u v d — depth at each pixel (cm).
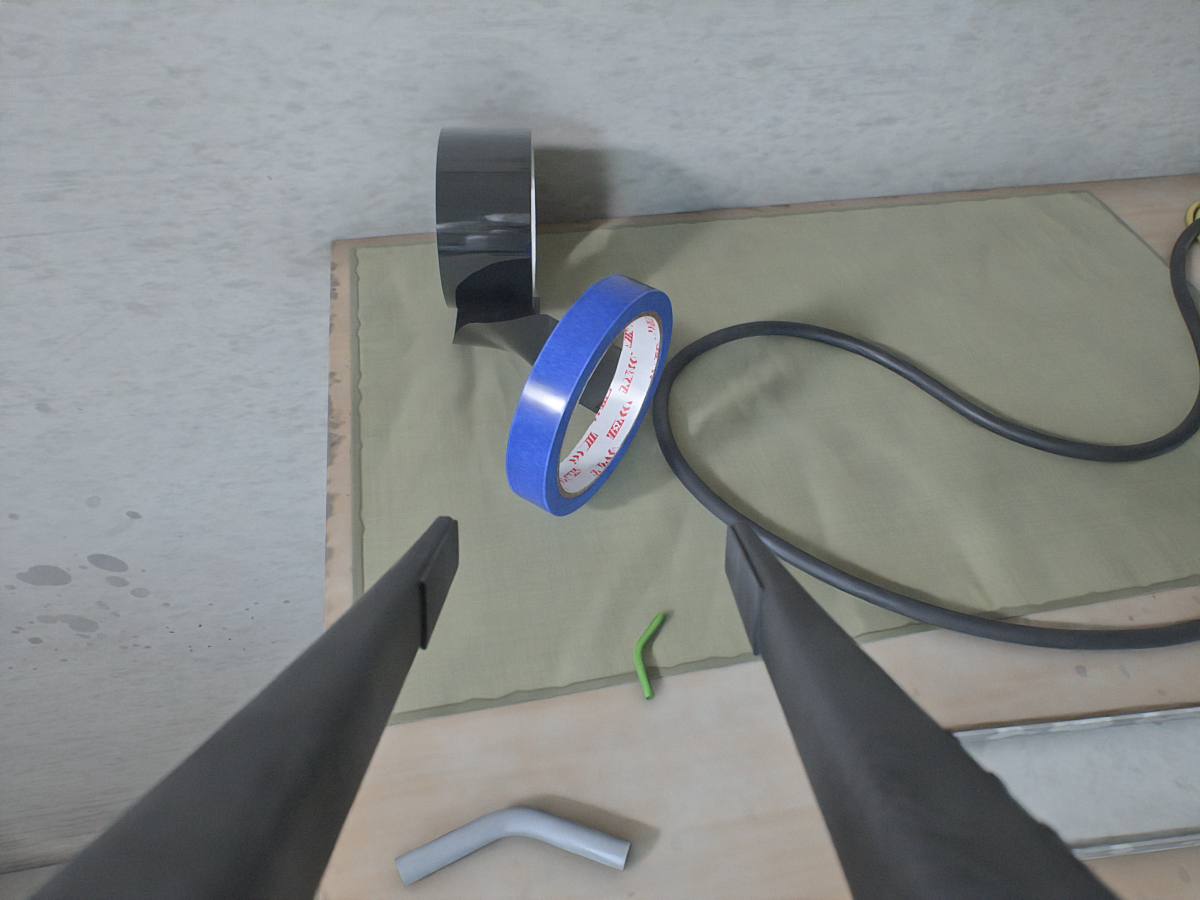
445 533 17.5
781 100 50.6
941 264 51.4
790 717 12.7
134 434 58.5
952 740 10.1
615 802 29.1
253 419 59.7
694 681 32.3
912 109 52.8
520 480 32.8
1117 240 54.0
